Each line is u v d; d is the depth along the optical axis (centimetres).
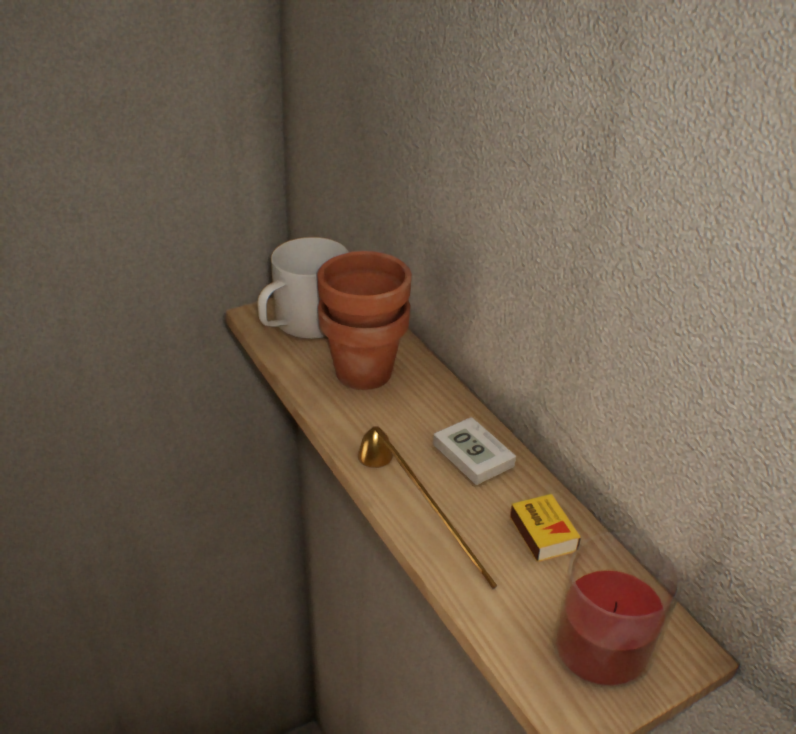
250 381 137.9
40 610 141.0
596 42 60.6
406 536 74.9
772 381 55.2
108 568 143.7
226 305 128.2
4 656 142.3
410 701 136.1
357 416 87.3
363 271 89.7
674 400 64.4
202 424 137.7
